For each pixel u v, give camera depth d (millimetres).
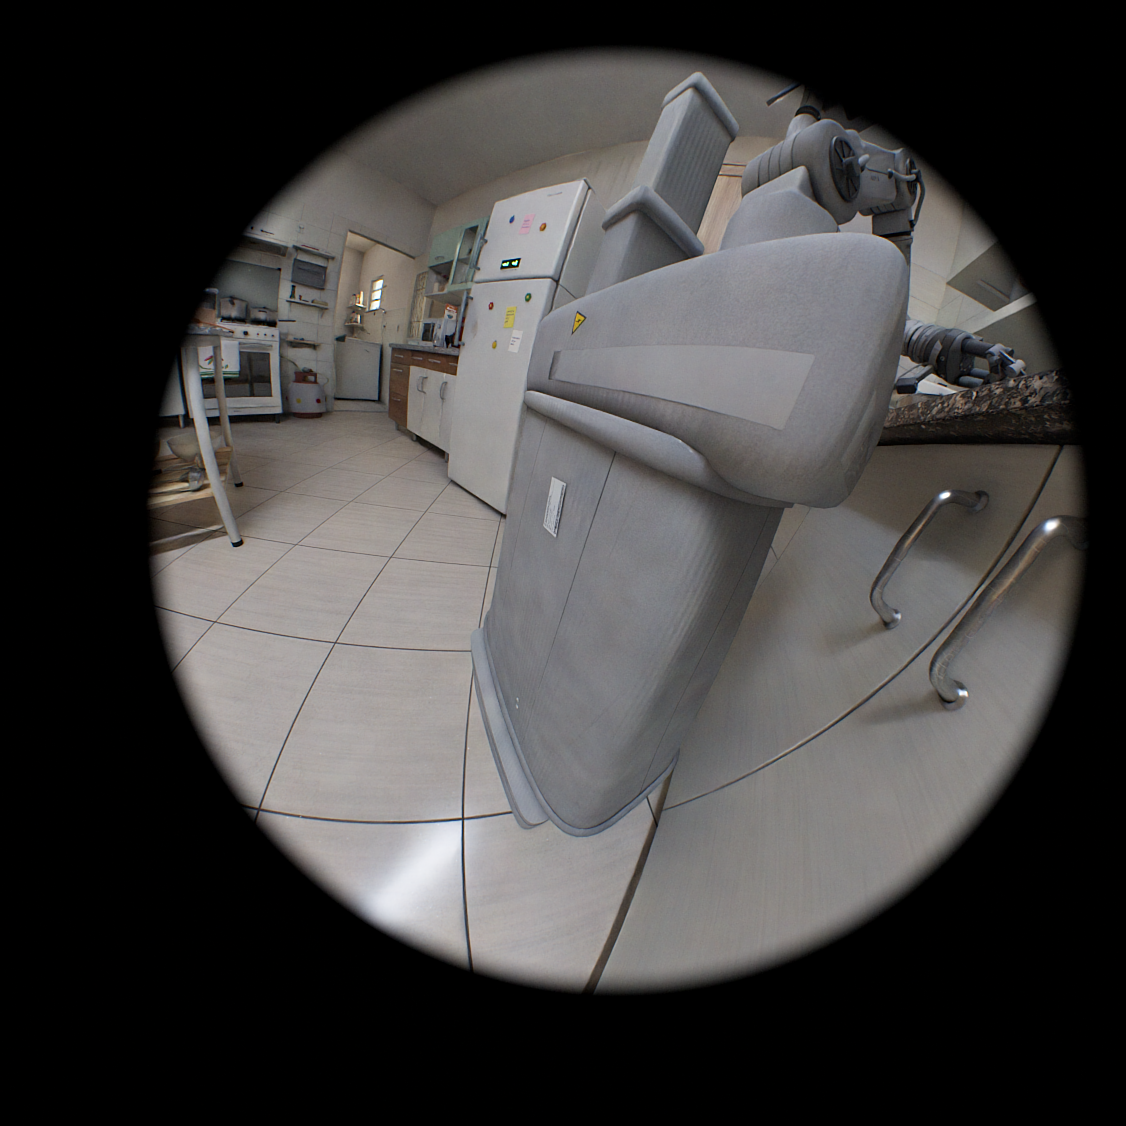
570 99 667
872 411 85
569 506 203
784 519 589
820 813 119
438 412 1632
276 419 1351
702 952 82
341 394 2634
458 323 1061
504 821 332
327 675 405
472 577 905
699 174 200
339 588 611
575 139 979
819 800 129
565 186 689
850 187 93
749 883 116
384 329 2751
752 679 359
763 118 567
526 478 290
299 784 211
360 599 620
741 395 99
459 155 1094
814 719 193
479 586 879
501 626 376
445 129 814
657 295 134
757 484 106
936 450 173
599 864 304
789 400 84
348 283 2848
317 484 981
